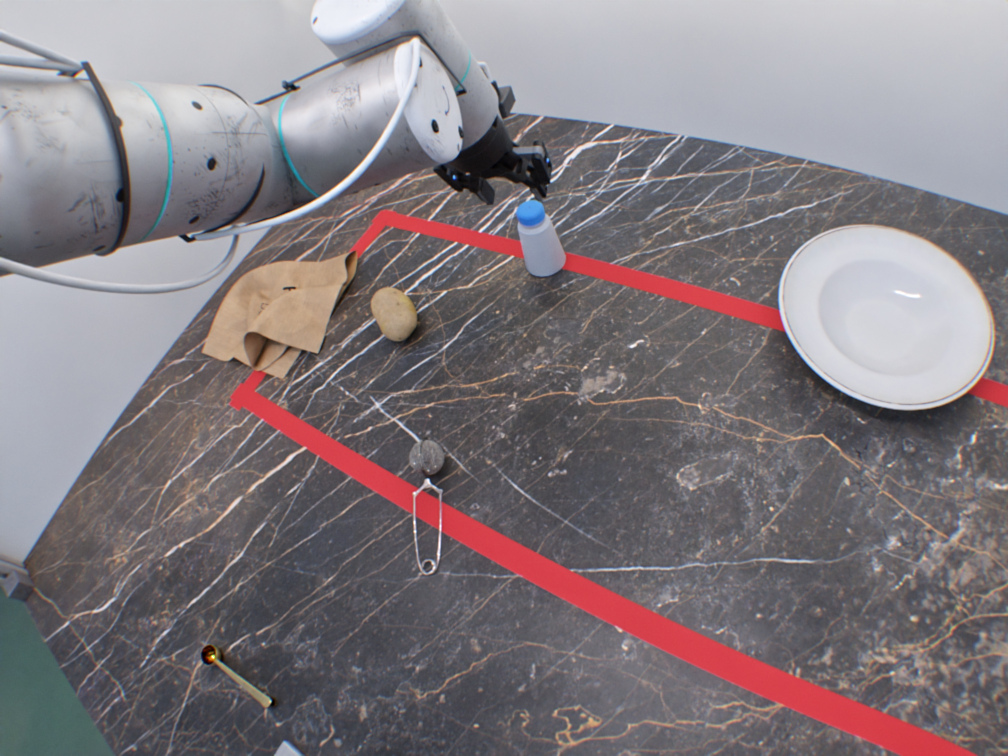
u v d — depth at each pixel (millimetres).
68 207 231
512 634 589
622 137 985
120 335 921
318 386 855
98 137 238
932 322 616
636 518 623
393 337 827
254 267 1074
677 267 795
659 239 831
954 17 534
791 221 785
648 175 913
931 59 589
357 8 392
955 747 400
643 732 499
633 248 835
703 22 745
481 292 868
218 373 938
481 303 855
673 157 922
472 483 701
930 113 647
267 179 383
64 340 829
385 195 1076
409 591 645
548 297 827
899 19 574
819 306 657
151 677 657
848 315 670
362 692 591
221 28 875
